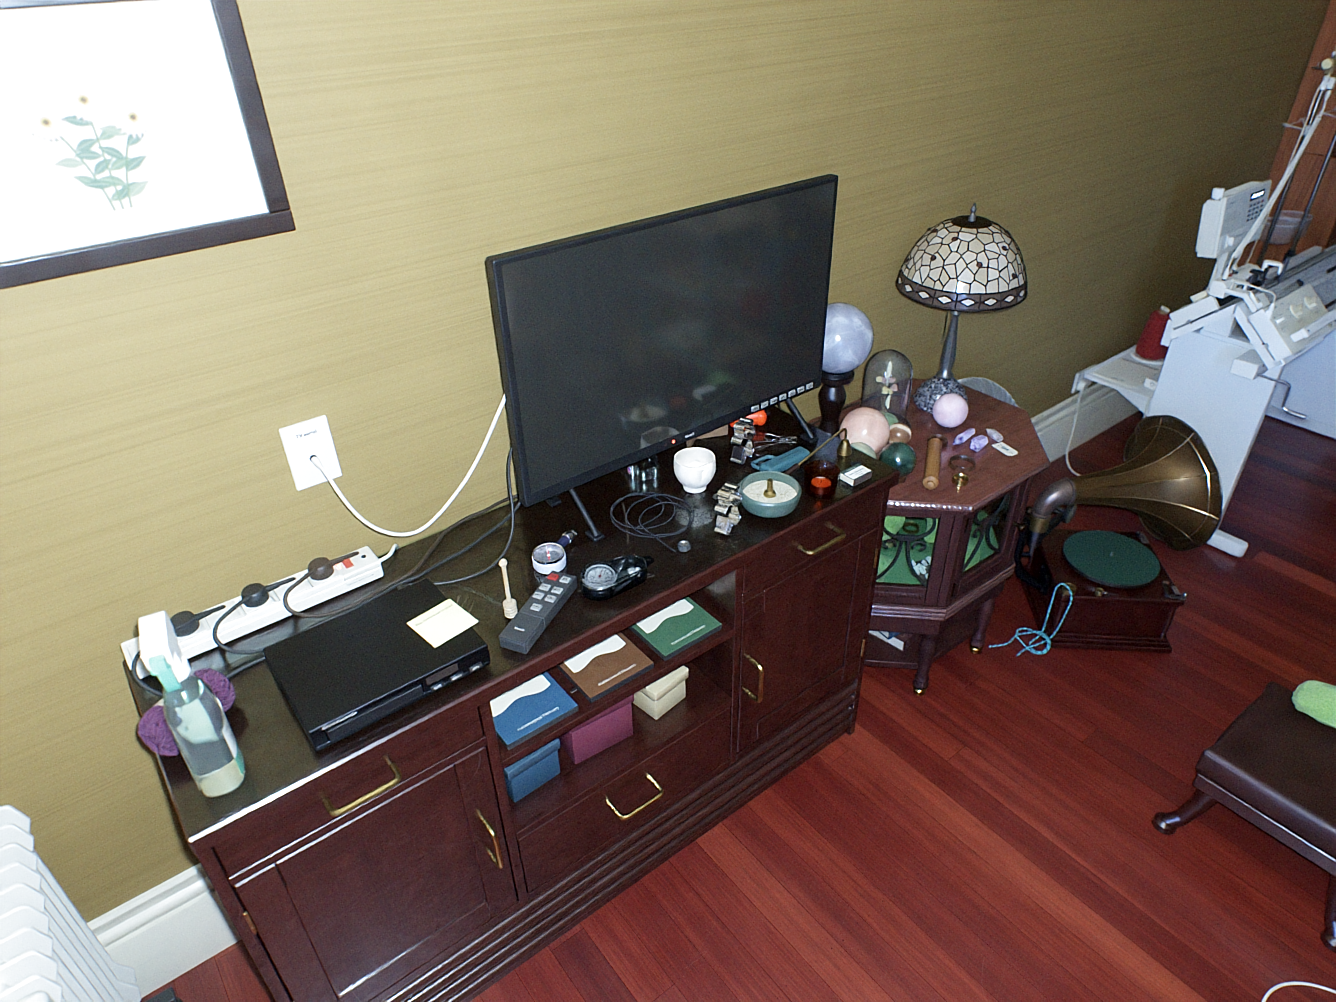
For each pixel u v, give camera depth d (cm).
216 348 126.0
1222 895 180.0
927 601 206.8
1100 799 199.8
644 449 162.6
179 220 115.0
